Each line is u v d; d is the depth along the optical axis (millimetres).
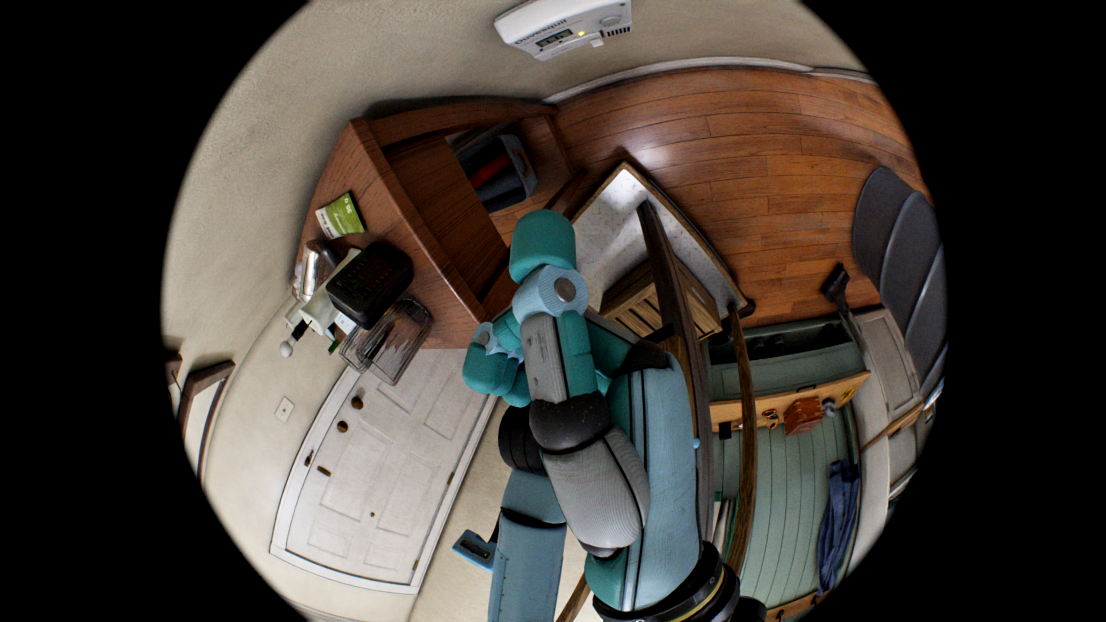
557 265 67
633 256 848
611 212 757
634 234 787
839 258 595
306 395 702
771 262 802
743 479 362
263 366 512
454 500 1324
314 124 99
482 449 1608
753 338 1030
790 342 952
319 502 546
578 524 51
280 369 598
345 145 144
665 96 546
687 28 167
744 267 876
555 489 56
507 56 209
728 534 539
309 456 601
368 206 195
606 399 68
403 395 1223
